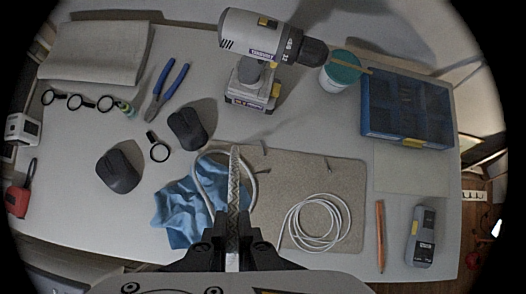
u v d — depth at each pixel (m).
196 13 0.557
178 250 0.466
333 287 0.068
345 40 0.589
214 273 0.076
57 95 0.491
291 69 0.568
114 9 0.548
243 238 0.114
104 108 0.505
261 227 0.488
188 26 0.608
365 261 0.498
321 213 0.506
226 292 0.064
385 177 0.538
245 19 0.314
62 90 0.503
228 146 0.514
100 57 0.516
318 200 0.506
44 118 0.486
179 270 0.087
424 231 0.493
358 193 0.522
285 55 0.335
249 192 0.499
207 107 0.529
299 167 0.520
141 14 0.568
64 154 0.477
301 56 0.338
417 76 0.607
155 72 0.533
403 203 0.532
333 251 0.493
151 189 0.483
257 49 0.335
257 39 0.321
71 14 0.553
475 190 1.383
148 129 0.506
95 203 0.466
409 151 0.558
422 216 0.500
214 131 0.520
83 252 0.613
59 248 0.591
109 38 0.524
